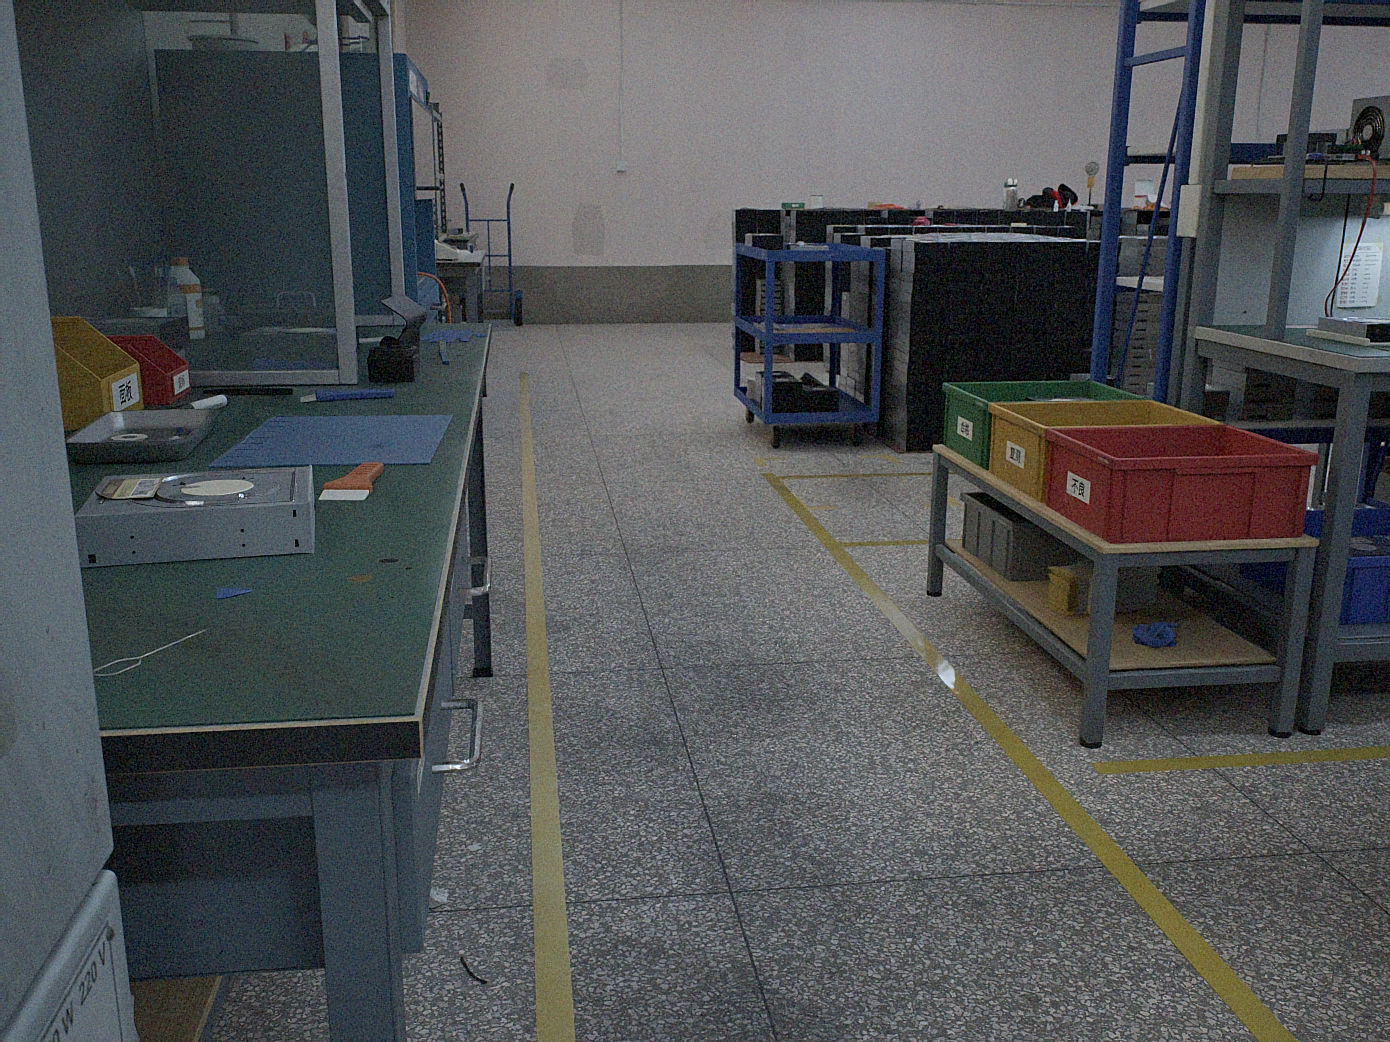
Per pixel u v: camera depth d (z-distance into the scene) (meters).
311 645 0.806
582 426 6.114
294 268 2.790
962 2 10.640
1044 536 3.126
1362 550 2.951
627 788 2.398
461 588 1.349
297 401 1.745
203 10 2.525
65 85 2.083
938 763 2.509
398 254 2.697
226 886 0.782
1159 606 2.956
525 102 10.397
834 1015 1.738
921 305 5.361
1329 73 11.222
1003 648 3.146
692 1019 1.728
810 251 5.321
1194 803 2.348
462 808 2.317
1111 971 1.839
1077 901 2.021
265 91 2.695
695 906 2.002
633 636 3.220
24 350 0.481
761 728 2.669
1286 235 2.679
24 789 0.469
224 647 0.802
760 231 8.744
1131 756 2.544
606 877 2.086
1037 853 2.167
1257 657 2.632
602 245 10.758
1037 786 2.410
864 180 10.915
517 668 3.000
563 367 8.178
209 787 0.716
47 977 0.492
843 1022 1.723
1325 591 2.567
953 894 2.039
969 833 2.234
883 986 1.802
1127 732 2.657
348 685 0.741
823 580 3.694
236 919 0.789
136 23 2.490
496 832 2.231
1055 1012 1.746
